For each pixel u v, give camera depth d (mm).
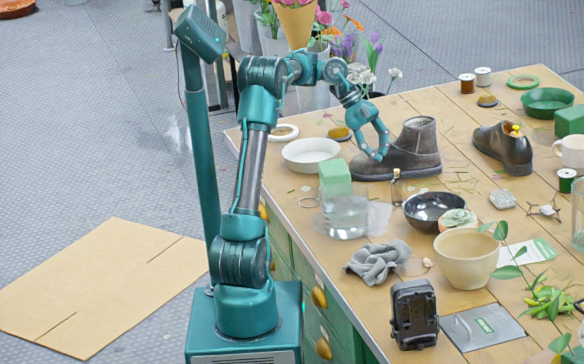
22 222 5825
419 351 3049
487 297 3226
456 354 3023
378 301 3258
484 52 7085
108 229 5671
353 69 5690
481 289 3262
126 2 8426
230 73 6779
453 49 7164
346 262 3442
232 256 3266
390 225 3596
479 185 3755
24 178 6228
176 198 5893
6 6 8499
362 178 3833
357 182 3843
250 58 3350
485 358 2998
